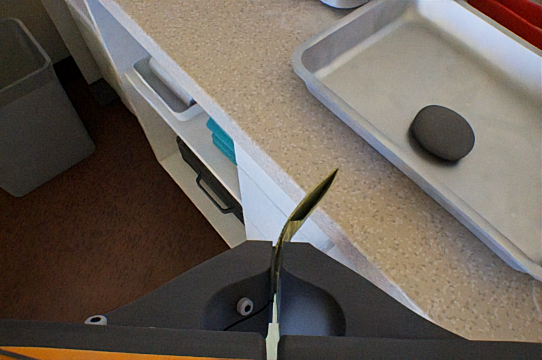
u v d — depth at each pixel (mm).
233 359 54
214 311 91
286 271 104
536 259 280
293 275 101
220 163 785
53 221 1250
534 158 324
